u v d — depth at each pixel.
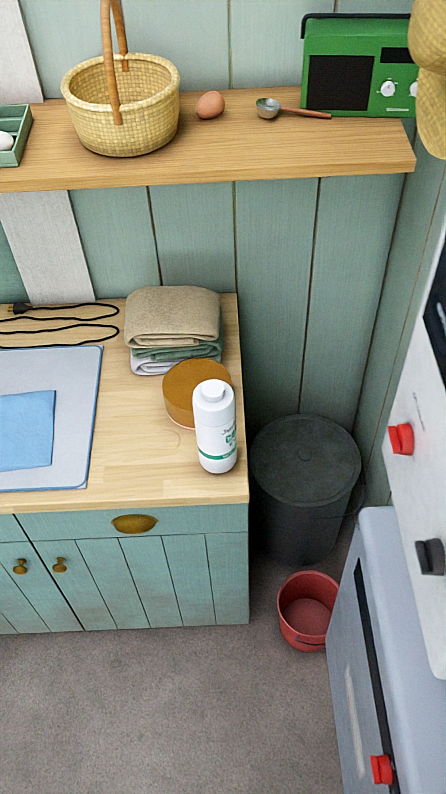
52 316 1.614
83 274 1.569
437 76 0.928
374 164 1.067
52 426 1.386
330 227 1.501
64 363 1.504
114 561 1.545
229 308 1.607
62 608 1.774
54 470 1.319
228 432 1.186
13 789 1.753
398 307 1.512
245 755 1.783
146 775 1.762
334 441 1.890
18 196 1.394
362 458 2.012
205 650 1.965
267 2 1.123
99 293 1.640
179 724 1.839
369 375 1.857
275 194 1.427
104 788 1.747
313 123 1.147
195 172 1.069
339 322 1.747
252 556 2.152
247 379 1.925
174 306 1.414
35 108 1.221
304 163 1.068
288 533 1.927
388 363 1.631
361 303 1.694
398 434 0.857
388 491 1.694
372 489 1.888
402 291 1.472
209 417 1.137
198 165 1.076
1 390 1.460
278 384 1.948
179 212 1.456
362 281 1.634
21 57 1.168
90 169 1.082
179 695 1.887
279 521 1.889
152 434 1.373
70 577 1.612
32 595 1.696
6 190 1.085
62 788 1.750
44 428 1.383
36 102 1.233
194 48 1.179
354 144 1.098
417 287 1.356
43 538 1.440
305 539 1.943
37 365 1.503
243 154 1.092
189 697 1.883
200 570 1.601
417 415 0.821
